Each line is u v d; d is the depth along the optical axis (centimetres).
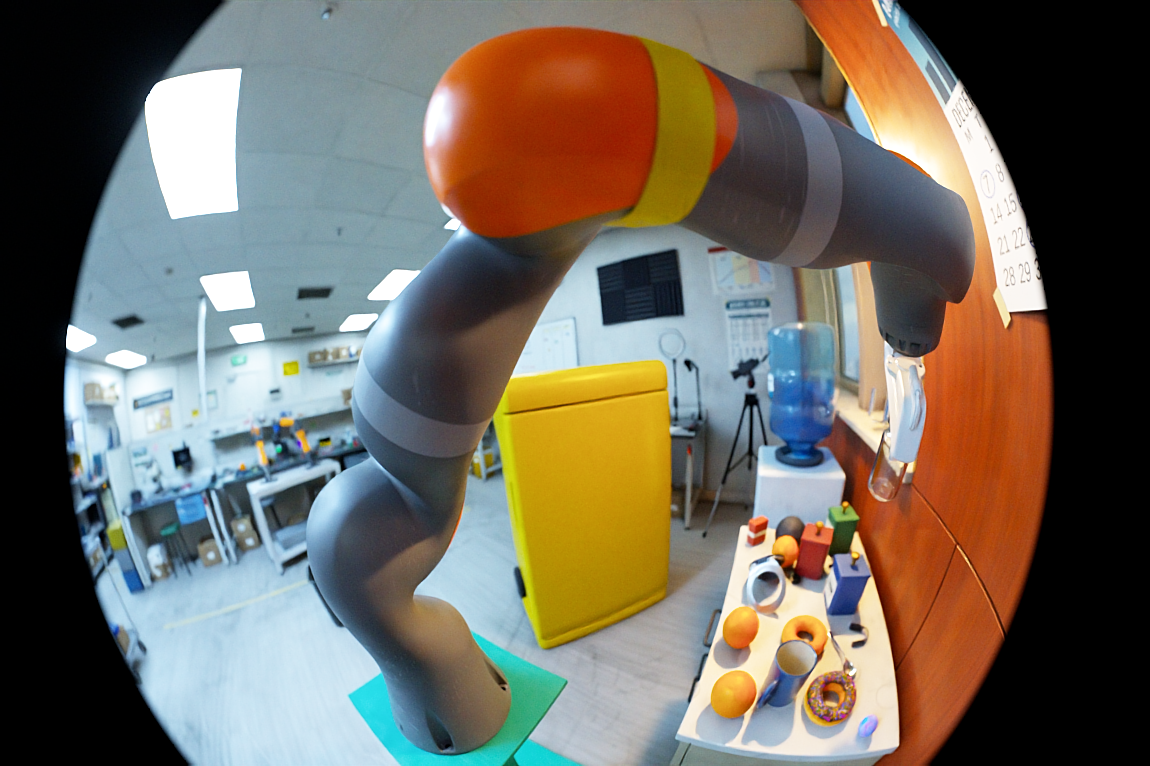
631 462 136.4
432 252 285.8
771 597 49.2
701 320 248.5
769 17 36.0
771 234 14.8
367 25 39.8
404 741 27.0
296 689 70.6
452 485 27.9
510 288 22.8
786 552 54.6
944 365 20.4
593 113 9.4
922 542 22.5
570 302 333.4
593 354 325.3
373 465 32.2
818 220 12.6
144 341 111.7
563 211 14.2
